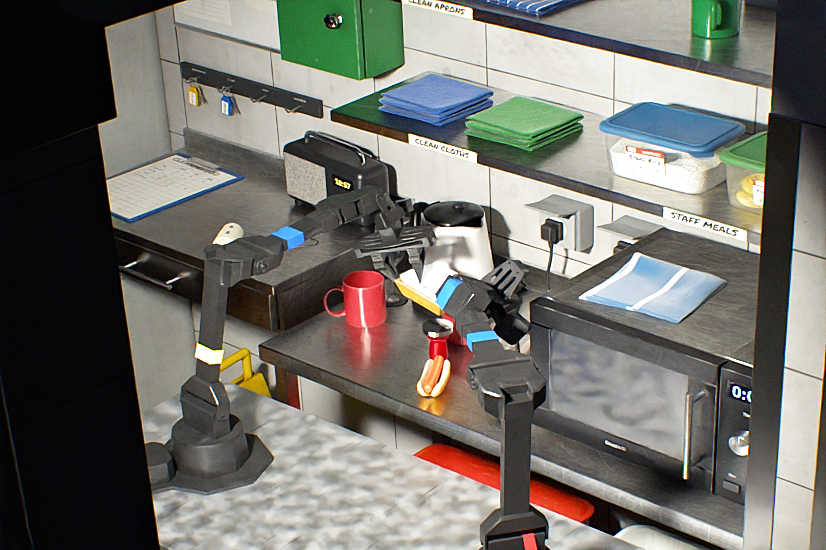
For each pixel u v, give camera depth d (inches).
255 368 180.59
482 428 130.56
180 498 127.48
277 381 144.87
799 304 97.36
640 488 123.01
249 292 147.40
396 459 131.02
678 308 122.34
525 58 140.18
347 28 143.83
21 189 51.24
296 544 122.05
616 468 125.31
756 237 118.57
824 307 96.36
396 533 122.79
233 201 160.08
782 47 91.18
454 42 144.32
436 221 142.80
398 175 155.12
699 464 120.74
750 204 121.20
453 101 137.71
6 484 53.04
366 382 136.98
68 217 52.86
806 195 94.05
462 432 131.18
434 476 128.86
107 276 54.74
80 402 55.61
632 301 123.40
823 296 96.09
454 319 115.38
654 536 147.07
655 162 124.26
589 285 126.38
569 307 123.74
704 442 119.59
